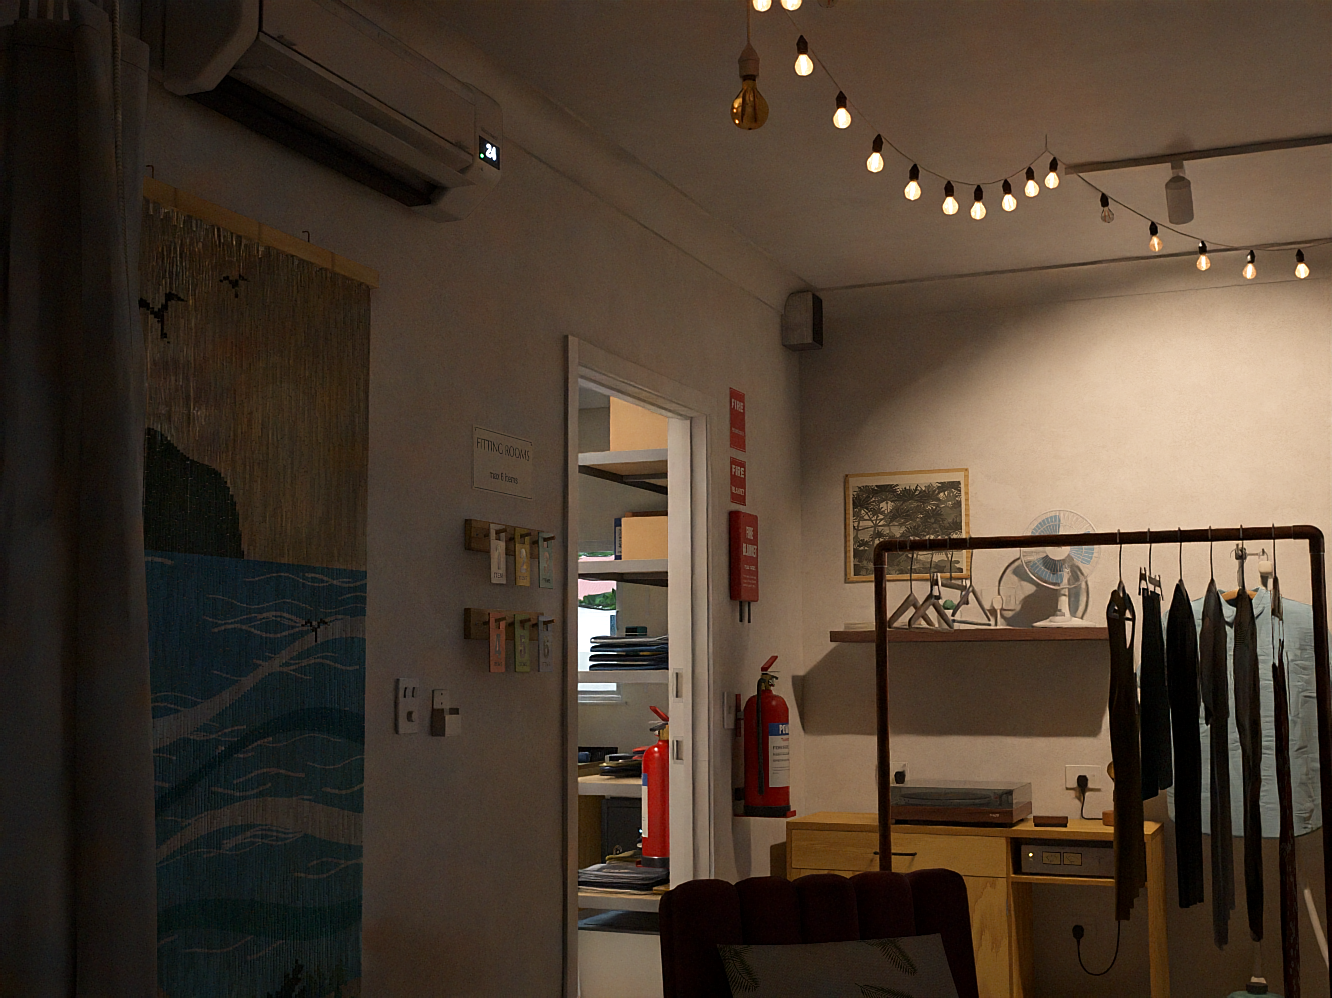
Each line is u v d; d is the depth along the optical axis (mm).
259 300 2908
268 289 2934
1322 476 5226
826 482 5874
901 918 2997
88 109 2093
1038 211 4866
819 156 4332
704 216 4859
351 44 2882
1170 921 5280
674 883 4931
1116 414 5497
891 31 3482
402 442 3370
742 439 5336
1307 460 5248
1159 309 5474
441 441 3519
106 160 2084
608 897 5346
